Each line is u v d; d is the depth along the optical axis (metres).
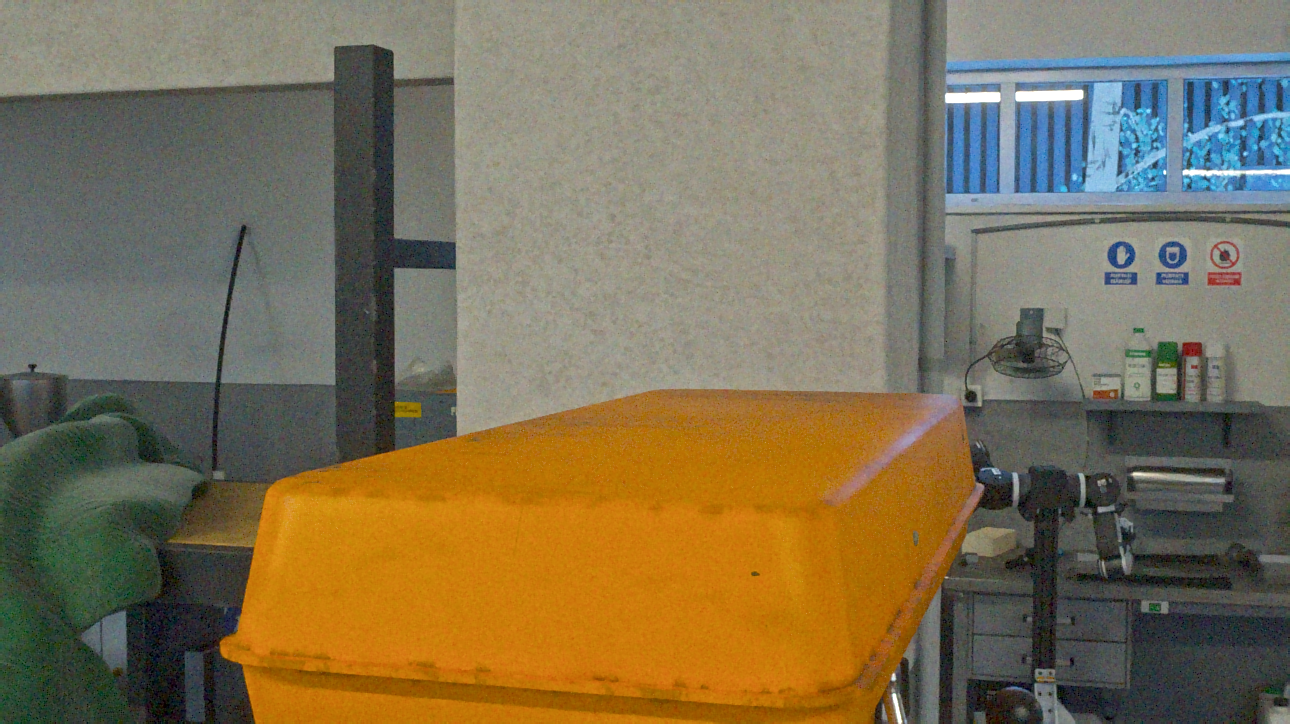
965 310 5.554
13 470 1.632
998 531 5.459
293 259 6.278
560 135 1.518
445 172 6.079
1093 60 5.445
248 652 0.716
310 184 6.242
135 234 6.476
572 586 0.677
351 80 1.522
